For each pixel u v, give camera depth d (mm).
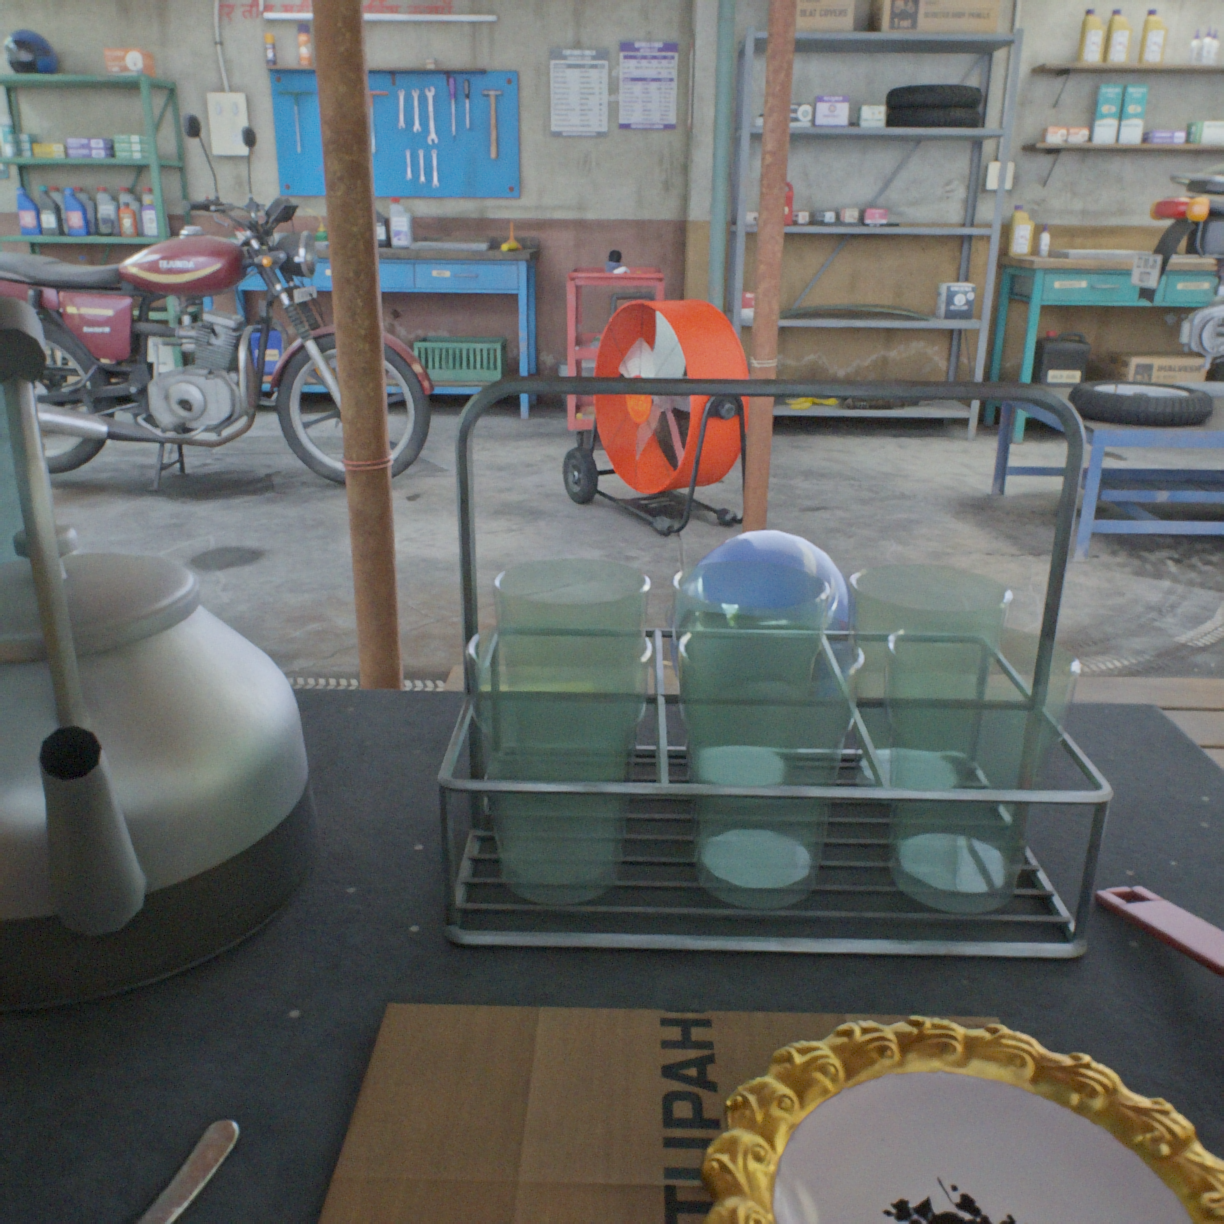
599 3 5712
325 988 341
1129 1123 267
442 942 363
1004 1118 278
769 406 2672
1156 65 5128
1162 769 483
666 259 6128
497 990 341
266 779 358
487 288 5673
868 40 4912
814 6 4899
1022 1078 283
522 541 3703
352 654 2743
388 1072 302
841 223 5159
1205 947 339
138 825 322
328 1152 281
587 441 5344
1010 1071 284
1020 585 3315
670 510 3962
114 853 283
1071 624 3000
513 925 372
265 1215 264
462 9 5735
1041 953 355
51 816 271
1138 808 450
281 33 5791
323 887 392
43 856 313
